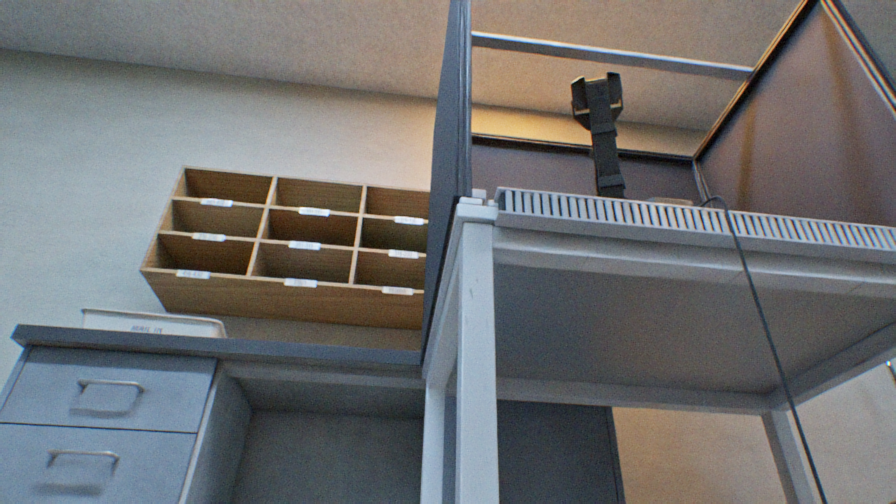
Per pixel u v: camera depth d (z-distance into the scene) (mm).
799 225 746
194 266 1847
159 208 2058
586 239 734
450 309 851
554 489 1264
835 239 740
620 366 1128
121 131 2243
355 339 1865
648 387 1217
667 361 1102
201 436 1247
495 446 563
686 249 748
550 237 728
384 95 2577
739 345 1032
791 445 1185
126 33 2350
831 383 1081
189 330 1421
